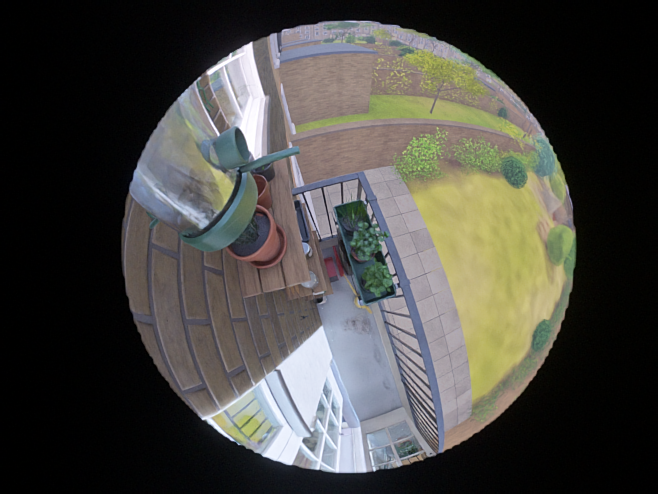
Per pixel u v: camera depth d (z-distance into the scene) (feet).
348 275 5.208
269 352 1.425
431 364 1.996
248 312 1.348
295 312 2.747
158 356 0.255
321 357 3.295
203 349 0.642
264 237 1.155
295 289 2.580
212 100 0.989
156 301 0.424
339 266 5.078
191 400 0.275
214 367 0.650
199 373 0.506
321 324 4.639
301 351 2.321
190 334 0.598
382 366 4.387
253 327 1.331
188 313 0.648
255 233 1.096
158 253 0.518
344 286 5.111
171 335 0.444
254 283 1.377
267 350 1.393
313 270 2.671
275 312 1.951
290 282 1.387
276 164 1.762
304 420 1.171
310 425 1.283
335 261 5.329
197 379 0.454
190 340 0.579
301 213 2.941
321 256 4.020
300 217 2.923
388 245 2.522
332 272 5.215
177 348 0.442
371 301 2.569
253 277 1.392
